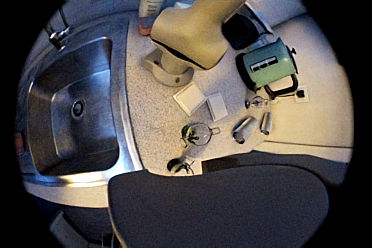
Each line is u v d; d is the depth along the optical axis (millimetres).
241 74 296
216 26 75
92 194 131
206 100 244
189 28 81
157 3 113
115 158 206
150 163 193
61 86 167
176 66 158
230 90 279
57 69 93
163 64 169
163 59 158
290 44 167
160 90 201
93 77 250
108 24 127
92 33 111
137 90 183
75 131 225
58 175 84
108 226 695
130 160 175
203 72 242
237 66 296
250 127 251
